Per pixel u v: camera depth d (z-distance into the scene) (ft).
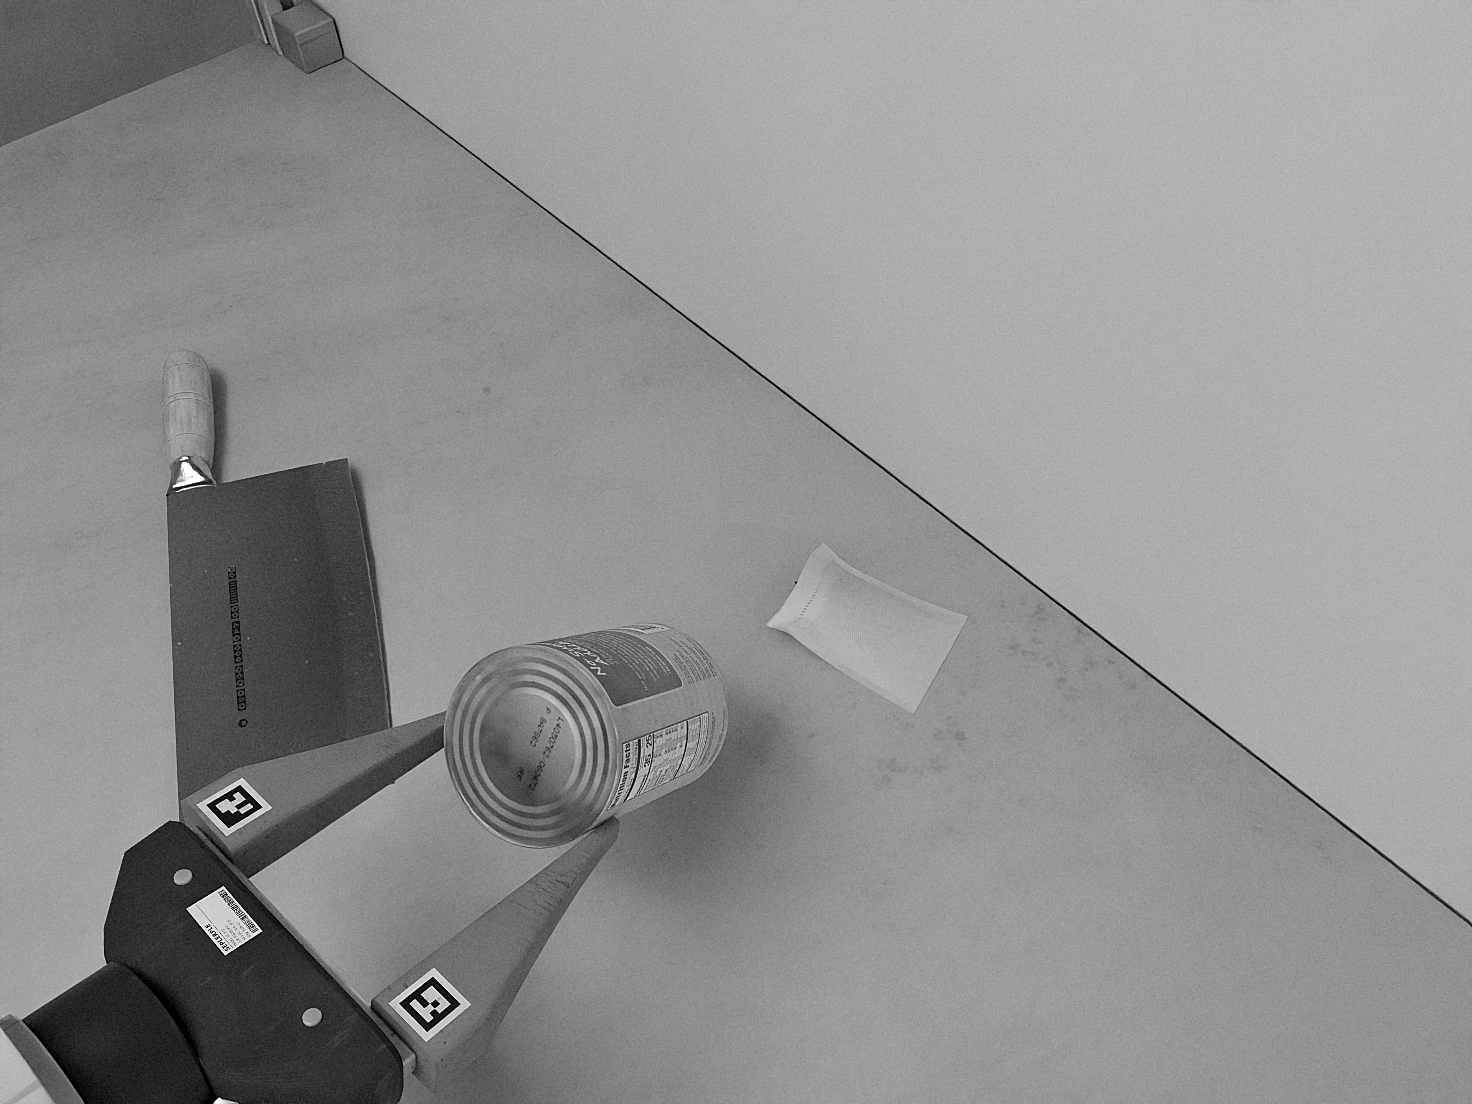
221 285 2.694
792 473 2.356
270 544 2.208
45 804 1.930
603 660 1.494
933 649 2.102
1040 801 1.937
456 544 2.251
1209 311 1.565
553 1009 1.739
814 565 2.122
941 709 2.039
